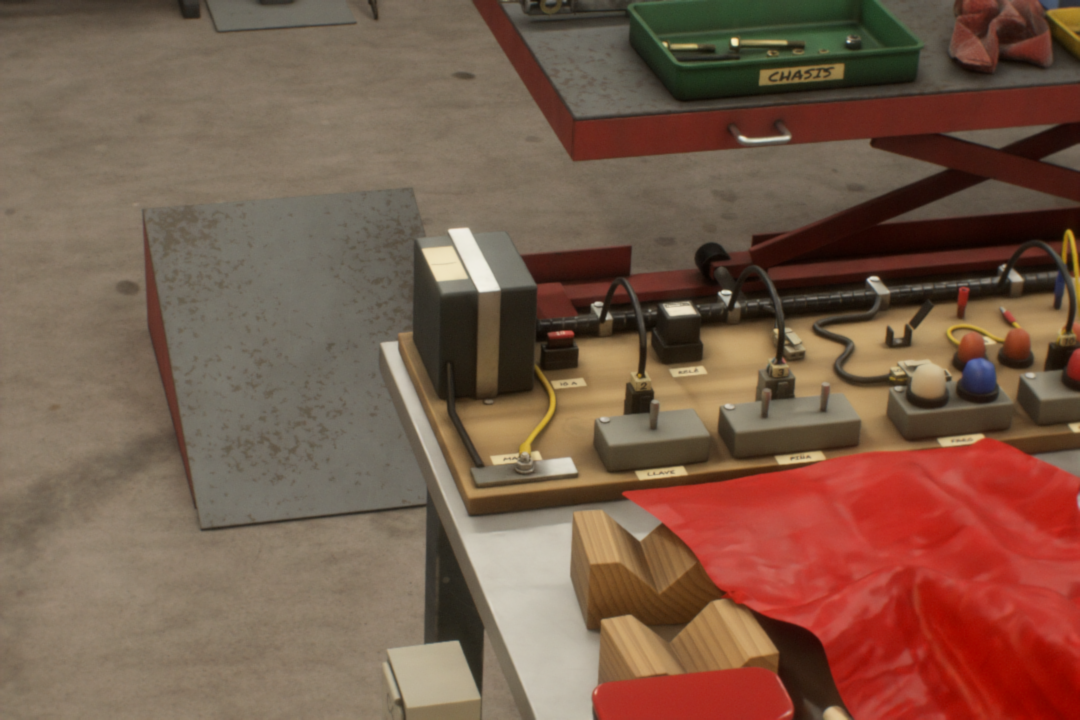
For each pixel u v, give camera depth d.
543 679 1.528
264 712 2.881
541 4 3.246
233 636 3.006
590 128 3.028
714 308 1.890
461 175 4.139
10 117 4.270
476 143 4.250
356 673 2.952
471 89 4.446
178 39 4.594
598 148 3.044
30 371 3.532
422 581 3.121
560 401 1.788
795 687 1.531
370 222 3.597
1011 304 1.942
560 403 1.786
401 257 3.558
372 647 2.997
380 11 4.749
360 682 2.937
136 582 3.096
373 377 3.400
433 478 1.729
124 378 3.525
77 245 3.871
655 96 3.076
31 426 3.404
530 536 1.664
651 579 1.579
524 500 1.687
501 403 1.783
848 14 3.295
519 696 1.531
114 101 4.344
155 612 3.042
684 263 3.894
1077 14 3.302
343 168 4.145
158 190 4.048
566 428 1.756
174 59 4.513
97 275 3.788
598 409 1.781
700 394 1.804
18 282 3.759
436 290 1.753
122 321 3.667
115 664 2.949
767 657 1.476
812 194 4.126
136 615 3.036
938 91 3.127
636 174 4.167
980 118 3.162
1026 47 3.190
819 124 3.107
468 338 1.763
